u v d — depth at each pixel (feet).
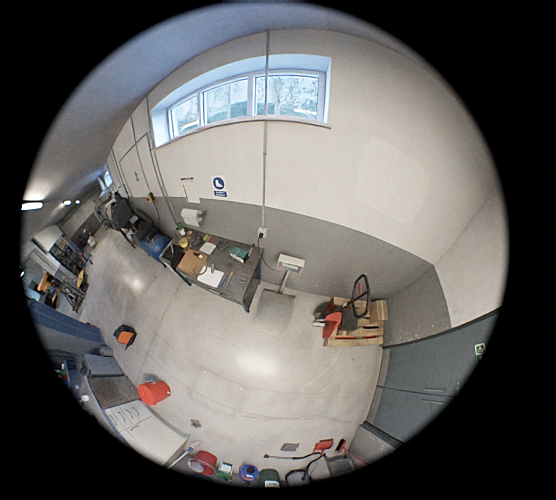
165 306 4.984
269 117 1.493
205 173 2.904
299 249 3.975
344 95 0.705
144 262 6.727
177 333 4.137
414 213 1.498
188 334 4.250
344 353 3.582
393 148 0.968
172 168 2.944
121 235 8.766
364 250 3.060
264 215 3.377
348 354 3.483
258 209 3.354
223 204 3.578
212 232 4.797
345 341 3.729
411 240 1.967
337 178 2.077
